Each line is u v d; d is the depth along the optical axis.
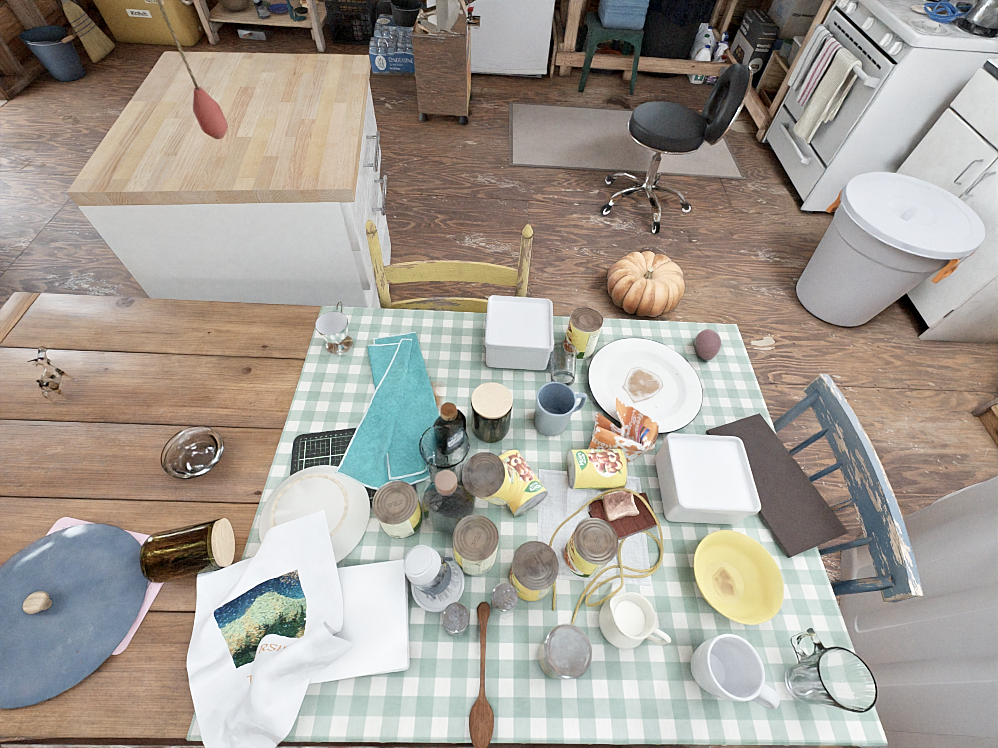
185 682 0.726
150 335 1.099
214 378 1.042
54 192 2.521
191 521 0.865
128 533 0.834
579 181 2.860
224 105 1.360
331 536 0.823
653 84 3.669
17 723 0.687
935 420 2.001
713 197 2.844
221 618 0.754
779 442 1.009
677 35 3.475
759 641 0.804
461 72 2.899
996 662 1.010
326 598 0.775
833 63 2.438
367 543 0.859
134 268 1.295
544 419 0.952
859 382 2.094
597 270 2.415
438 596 0.760
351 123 1.344
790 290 2.412
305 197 1.176
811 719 0.744
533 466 0.964
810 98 2.727
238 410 1.000
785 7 3.396
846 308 2.173
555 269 2.401
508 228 2.566
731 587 0.846
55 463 0.912
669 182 2.909
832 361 2.156
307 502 0.855
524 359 1.060
